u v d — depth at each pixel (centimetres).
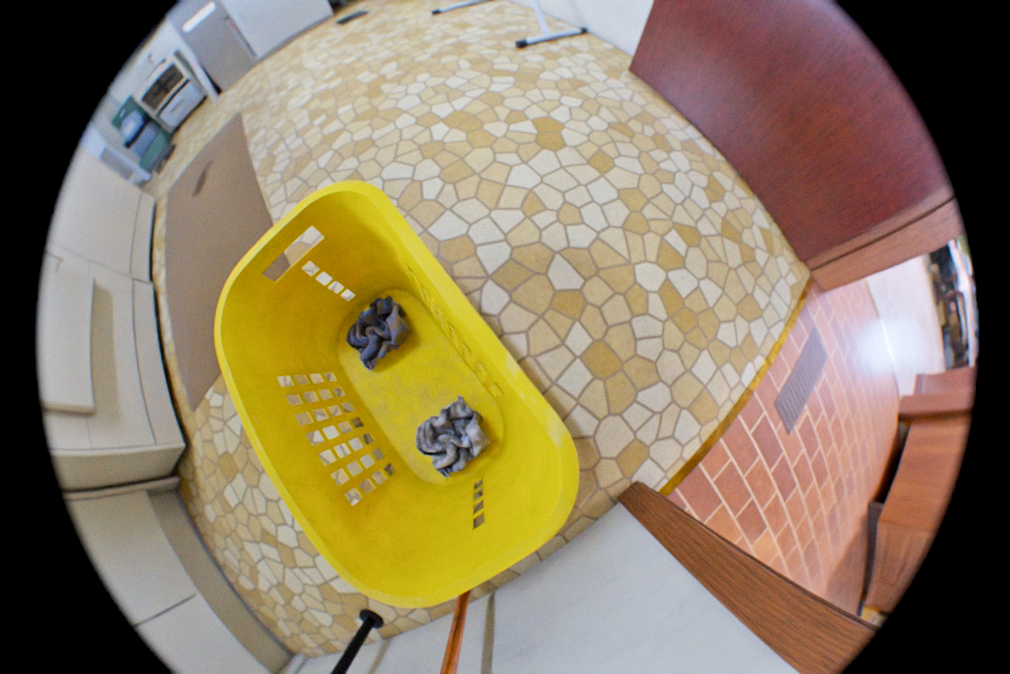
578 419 50.0
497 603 40.0
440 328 51.7
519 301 53.2
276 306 36.5
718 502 46.9
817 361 51.2
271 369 33.5
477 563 24.3
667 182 58.2
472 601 44.0
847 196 30.7
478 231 55.4
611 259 54.7
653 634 18.1
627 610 23.8
